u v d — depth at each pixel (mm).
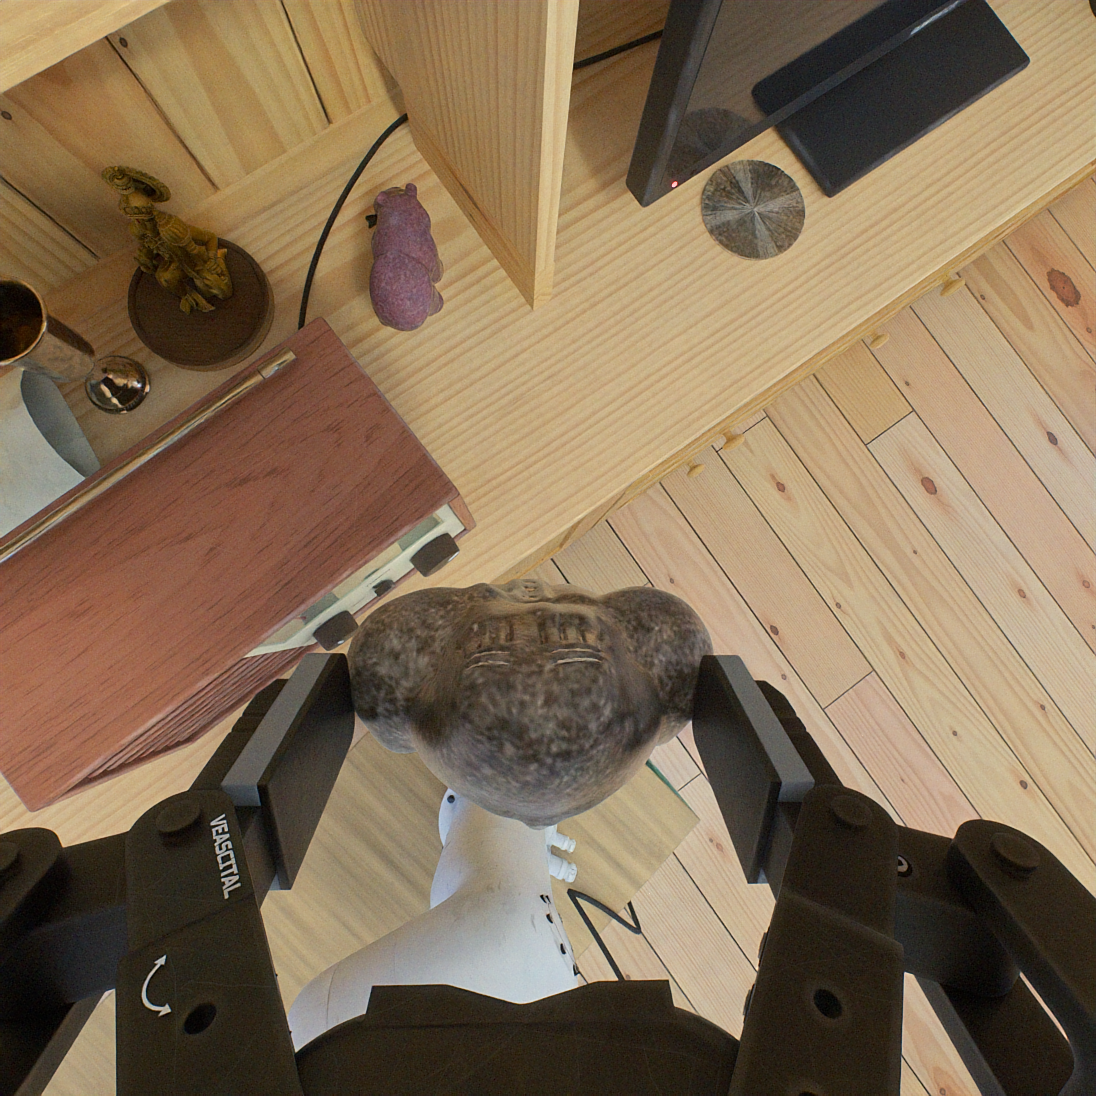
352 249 528
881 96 556
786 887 68
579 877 617
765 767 88
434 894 427
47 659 326
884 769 1141
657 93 392
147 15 385
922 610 1174
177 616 333
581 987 60
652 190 466
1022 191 574
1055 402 1231
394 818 610
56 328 405
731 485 1172
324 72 490
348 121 538
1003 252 1254
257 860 83
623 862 621
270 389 347
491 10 301
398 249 453
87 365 441
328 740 107
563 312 535
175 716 377
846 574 1171
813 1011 52
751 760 93
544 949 325
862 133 551
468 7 318
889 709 1152
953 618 1176
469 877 382
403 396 519
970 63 565
